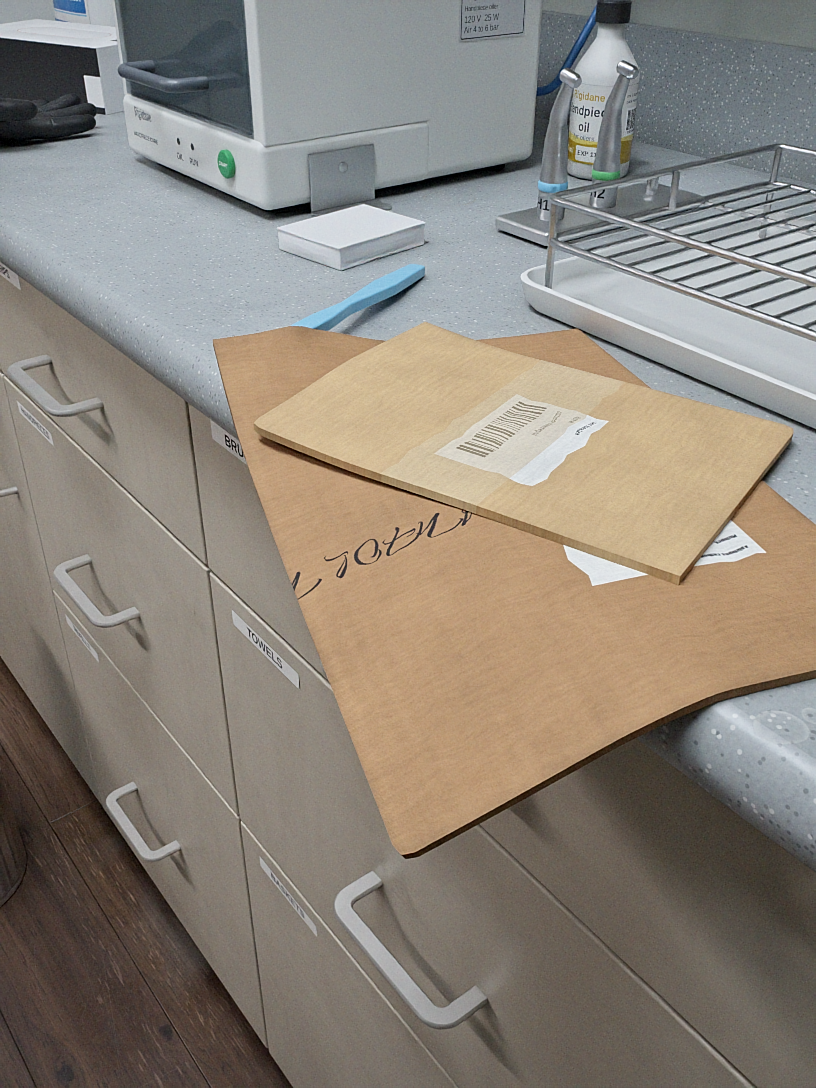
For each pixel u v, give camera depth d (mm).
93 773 1291
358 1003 772
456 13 794
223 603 714
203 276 674
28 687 1459
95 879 1361
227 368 513
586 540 398
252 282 665
